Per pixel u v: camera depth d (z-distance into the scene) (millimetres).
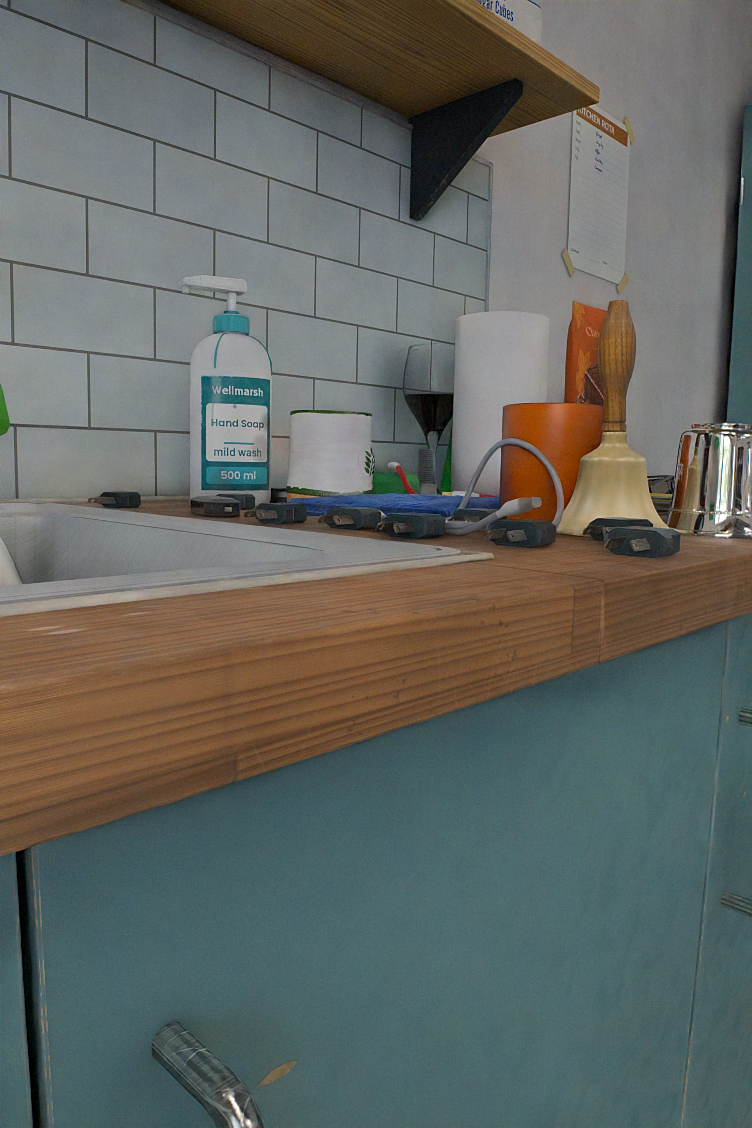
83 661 177
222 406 764
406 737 277
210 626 218
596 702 374
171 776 186
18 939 184
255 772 205
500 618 276
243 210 901
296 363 980
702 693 469
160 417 855
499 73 950
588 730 372
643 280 1607
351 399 1052
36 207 738
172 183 835
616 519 489
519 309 1313
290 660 209
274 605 252
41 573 624
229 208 888
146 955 210
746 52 1874
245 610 242
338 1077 271
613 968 422
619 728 395
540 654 297
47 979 190
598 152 1434
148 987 211
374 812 270
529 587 300
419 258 1117
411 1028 298
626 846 416
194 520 548
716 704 487
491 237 1241
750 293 1840
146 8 789
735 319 1869
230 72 869
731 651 496
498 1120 352
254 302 926
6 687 157
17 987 185
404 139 1072
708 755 487
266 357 786
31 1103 191
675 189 1671
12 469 749
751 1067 642
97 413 804
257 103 899
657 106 1582
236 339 767
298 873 247
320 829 252
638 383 1634
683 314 1754
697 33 1680
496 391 955
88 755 171
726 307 1921
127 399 825
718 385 1931
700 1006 531
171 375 859
